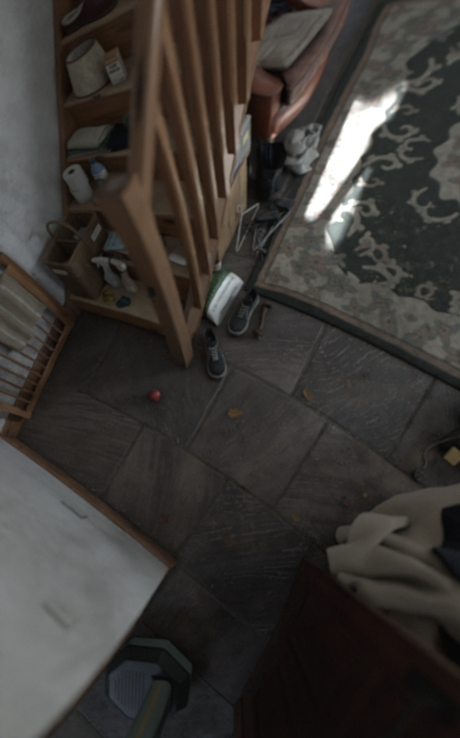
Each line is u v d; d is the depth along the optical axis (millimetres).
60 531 1132
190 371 1370
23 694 450
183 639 1445
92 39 434
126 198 456
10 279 1270
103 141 780
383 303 605
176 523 1491
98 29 402
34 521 1103
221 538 1318
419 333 523
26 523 1056
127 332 1594
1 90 598
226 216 880
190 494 1432
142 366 1559
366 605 449
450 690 158
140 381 1579
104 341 1707
